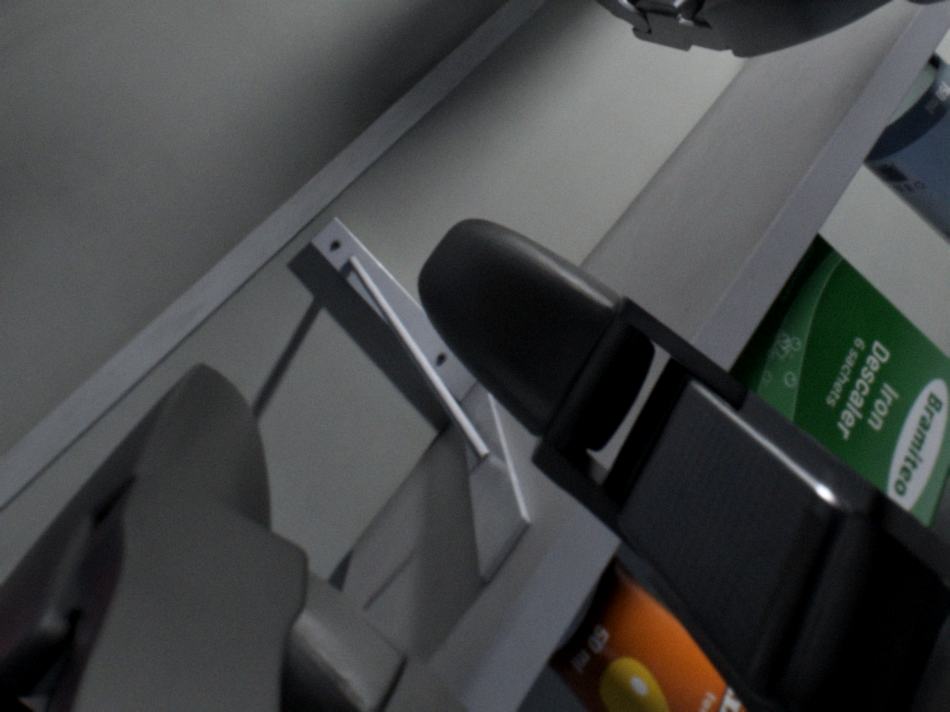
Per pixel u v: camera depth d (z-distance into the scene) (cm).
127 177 41.0
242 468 5.2
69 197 39.9
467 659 18.5
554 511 20.9
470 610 20.4
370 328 40.7
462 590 21.9
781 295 27.7
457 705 8.5
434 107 46.7
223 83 44.2
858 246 49.7
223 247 40.7
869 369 27.3
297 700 7.6
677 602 6.9
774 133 32.8
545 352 9.0
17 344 36.9
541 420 8.7
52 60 42.5
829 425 25.9
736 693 6.5
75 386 36.7
